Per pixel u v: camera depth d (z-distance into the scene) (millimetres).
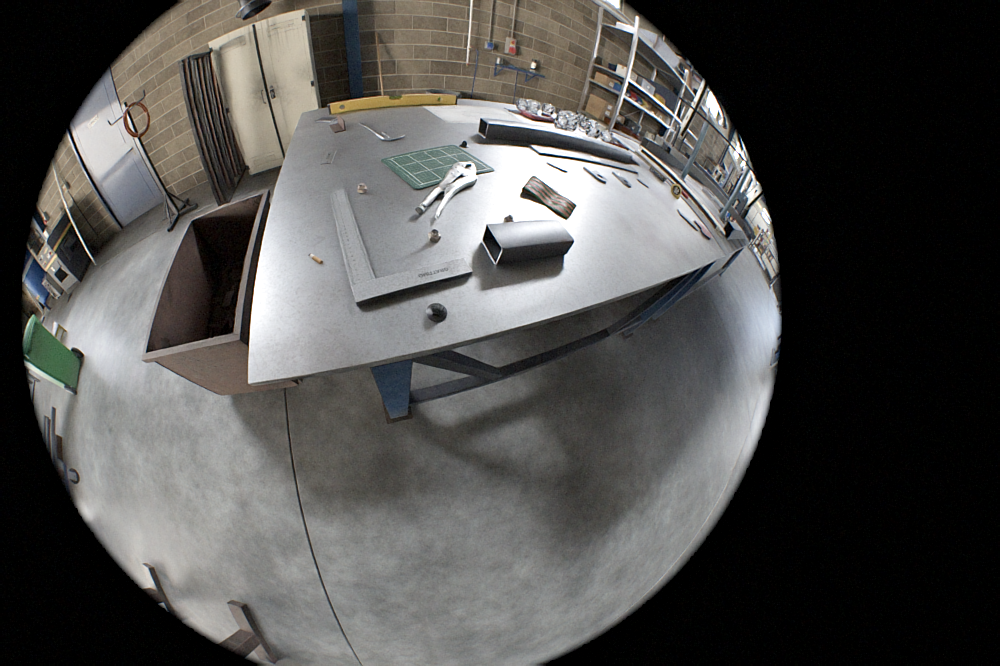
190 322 914
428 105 901
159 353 592
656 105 1813
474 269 382
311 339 324
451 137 671
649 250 433
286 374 298
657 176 803
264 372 298
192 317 936
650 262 410
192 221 975
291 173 564
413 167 547
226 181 2046
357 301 339
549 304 349
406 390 650
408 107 877
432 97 887
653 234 474
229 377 878
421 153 592
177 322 817
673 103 1563
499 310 344
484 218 449
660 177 811
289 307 350
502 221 446
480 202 477
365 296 343
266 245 420
